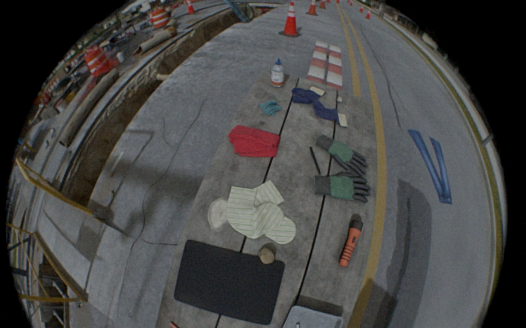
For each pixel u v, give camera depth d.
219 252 0.680
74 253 1.417
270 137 0.760
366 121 0.834
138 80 2.475
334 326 0.592
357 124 0.826
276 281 0.650
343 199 0.723
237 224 0.704
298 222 0.706
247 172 0.761
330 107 0.856
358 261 0.659
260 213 0.692
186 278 0.657
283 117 0.834
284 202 0.726
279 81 0.854
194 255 0.679
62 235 1.474
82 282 1.336
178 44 2.840
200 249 0.684
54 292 1.649
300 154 0.778
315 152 0.780
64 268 1.367
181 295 0.641
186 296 0.640
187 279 0.656
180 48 2.967
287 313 0.623
